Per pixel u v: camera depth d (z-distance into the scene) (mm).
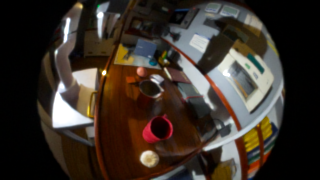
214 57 308
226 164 247
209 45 319
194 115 469
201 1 224
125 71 485
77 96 242
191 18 356
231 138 201
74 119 178
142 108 364
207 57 345
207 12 244
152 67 662
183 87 589
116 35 1666
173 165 218
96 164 404
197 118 446
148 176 155
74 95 222
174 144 300
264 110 80
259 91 88
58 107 125
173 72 714
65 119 139
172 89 565
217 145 254
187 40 454
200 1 231
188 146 314
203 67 375
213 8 180
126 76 458
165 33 689
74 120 176
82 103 247
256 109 126
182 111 459
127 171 155
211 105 561
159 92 358
